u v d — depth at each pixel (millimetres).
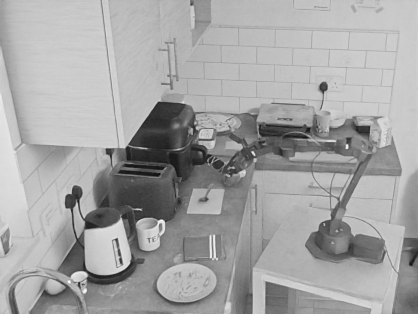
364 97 3158
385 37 2992
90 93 1595
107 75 1566
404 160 3329
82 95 1600
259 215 2877
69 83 1586
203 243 2101
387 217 2823
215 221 2245
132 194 2182
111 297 1836
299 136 2940
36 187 1785
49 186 1876
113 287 1880
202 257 2021
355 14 2955
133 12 1684
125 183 2166
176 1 2215
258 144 2014
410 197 3442
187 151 2456
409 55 3034
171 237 2142
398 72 3083
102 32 1509
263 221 2892
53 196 1910
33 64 1568
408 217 3510
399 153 3310
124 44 1616
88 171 2211
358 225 2280
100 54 1539
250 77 3155
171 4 2138
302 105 3098
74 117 1635
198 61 3135
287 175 2755
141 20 1768
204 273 1933
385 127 2839
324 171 2704
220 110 3263
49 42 1534
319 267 2032
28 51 1551
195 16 3006
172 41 2182
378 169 2677
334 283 1954
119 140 1660
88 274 1912
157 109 2475
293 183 2773
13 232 1785
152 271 1959
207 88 3205
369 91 3139
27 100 1621
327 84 3120
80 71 1566
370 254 2058
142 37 1787
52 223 1892
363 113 3203
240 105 3238
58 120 1643
